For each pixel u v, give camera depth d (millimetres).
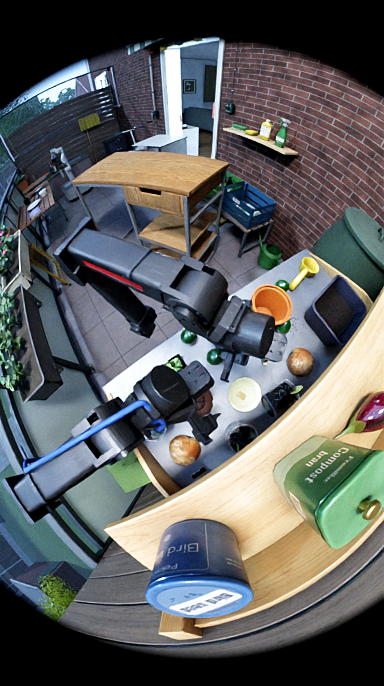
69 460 185
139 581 187
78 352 1540
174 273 224
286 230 1485
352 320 639
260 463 216
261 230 1761
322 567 84
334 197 847
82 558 270
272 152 916
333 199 867
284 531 186
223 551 128
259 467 215
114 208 1985
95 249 229
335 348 658
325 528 88
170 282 221
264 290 596
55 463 178
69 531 316
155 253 233
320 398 236
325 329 589
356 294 603
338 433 223
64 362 1122
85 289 1686
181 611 59
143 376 622
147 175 784
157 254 233
